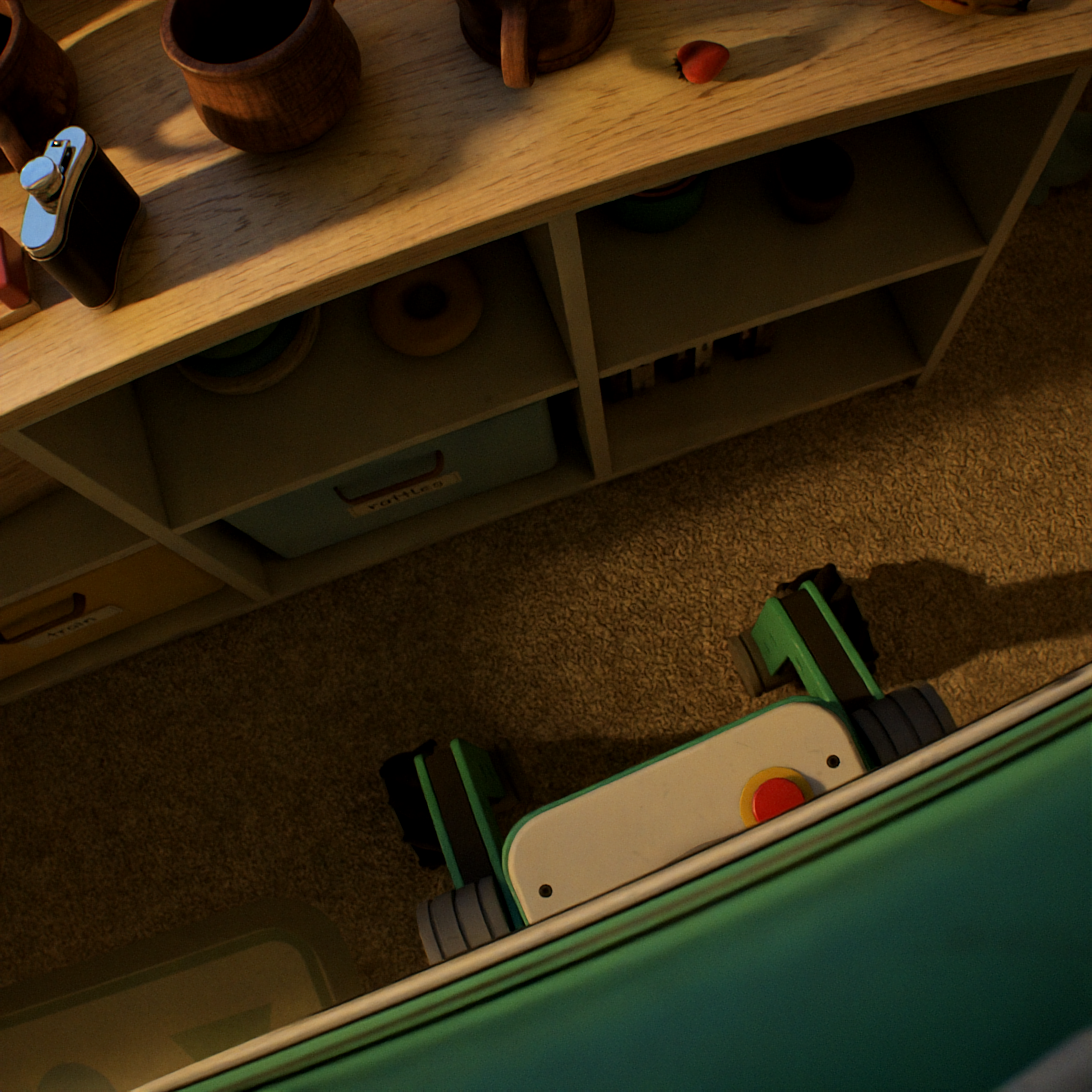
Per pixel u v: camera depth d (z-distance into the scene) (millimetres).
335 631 1245
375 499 1089
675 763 795
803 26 635
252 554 1165
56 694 1265
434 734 1219
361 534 1190
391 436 922
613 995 92
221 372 911
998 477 1204
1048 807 89
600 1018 90
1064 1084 77
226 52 638
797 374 1173
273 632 1252
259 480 927
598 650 1216
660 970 92
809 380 1171
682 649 1208
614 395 1166
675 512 1231
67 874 1233
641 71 639
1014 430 1210
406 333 910
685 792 791
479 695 1221
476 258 939
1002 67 621
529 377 919
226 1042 1181
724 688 1198
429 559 1248
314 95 595
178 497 932
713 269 919
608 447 1180
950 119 867
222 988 1190
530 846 795
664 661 1208
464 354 927
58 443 744
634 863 787
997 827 89
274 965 1189
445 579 1243
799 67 631
